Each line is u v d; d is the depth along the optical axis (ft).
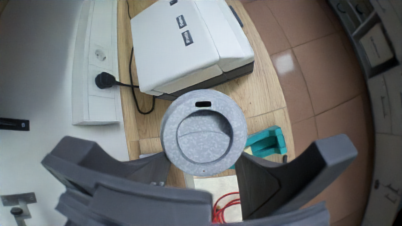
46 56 0.955
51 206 0.611
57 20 1.092
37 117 0.789
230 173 1.033
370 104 1.256
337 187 1.501
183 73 0.795
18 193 0.460
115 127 1.420
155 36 0.930
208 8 0.827
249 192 0.244
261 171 0.206
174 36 0.850
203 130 0.364
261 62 1.037
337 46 2.120
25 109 0.720
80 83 1.010
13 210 0.272
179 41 0.826
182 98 0.401
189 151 0.346
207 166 0.316
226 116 0.324
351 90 1.800
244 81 1.099
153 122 1.513
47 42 0.977
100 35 1.275
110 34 1.405
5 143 0.521
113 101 1.212
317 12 2.470
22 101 0.712
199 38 0.761
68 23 1.207
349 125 1.731
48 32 0.994
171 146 0.344
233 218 0.900
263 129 0.962
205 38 0.742
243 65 0.873
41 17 0.933
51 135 0.846
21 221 0.272
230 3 1.231
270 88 0.976
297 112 2.776
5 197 0.358
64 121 0.977
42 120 0.818
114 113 1.181
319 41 2.495
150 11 0.999
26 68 0.781
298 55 2.885
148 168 0.284
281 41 3.185
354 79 1.739
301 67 2.821
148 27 0.980
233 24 0.807
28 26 0.815
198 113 0.373
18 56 0.727
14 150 0.563
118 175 0.189
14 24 0.693
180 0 0.869
